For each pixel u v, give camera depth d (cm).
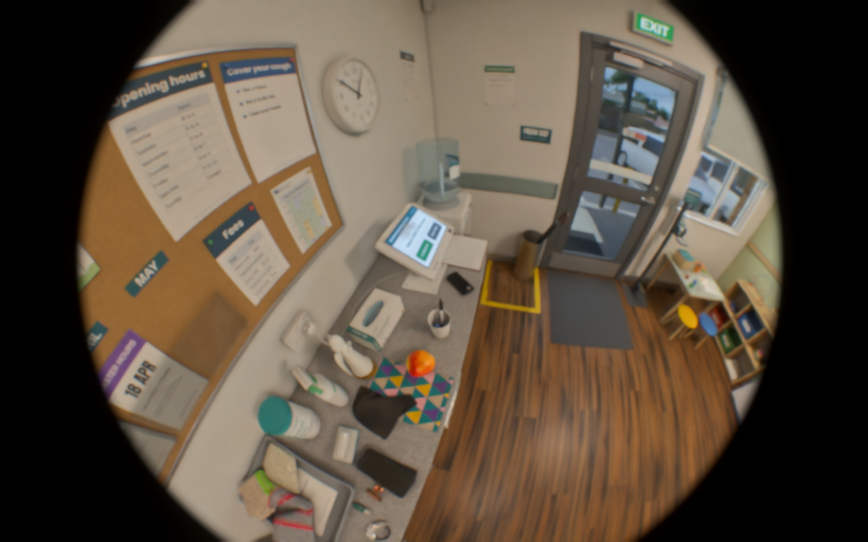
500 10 69.9
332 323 73.4
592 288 174.2
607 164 117.1
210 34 12.2
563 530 41.2
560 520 47.0
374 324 63.3
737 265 79.5
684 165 80.5
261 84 27.9
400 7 60.5
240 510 19.1
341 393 49.1
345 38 44.2
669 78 51.1
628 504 37.3
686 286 96.8
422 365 53.2
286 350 51.7
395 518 26.1
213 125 22.1
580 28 60.3
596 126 102.1
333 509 26.2
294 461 33.7
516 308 172.1
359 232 83.5
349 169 69.6
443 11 79.0
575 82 88.0
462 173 164.8
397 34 68.1
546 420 100.5
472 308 74.7
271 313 46.6
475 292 79.9
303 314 55.1
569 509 50.8
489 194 171.9
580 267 187.3
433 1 74.2
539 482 70.3
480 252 96.1
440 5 75.9
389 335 69.1
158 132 12.6
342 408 50.0
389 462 36.7
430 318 65.6
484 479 78.9
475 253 95.9
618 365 114.0
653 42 41.5
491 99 118.1
